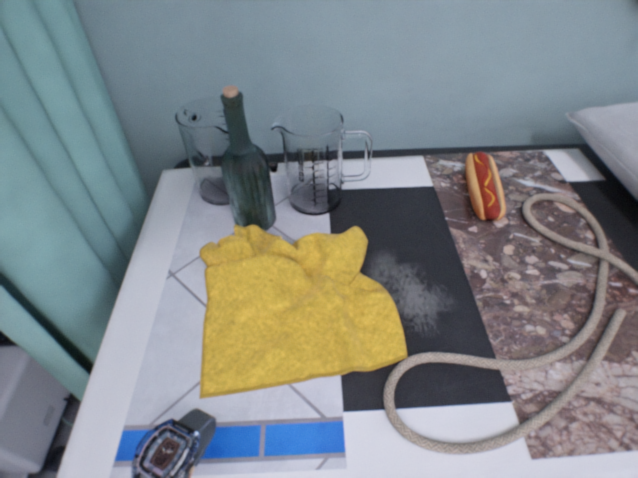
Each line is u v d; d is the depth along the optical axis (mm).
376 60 656
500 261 511
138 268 513
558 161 664
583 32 634
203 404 388
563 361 414
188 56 636
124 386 403
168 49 626
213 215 579
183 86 671
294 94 692
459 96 708
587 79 693
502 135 770
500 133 767
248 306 452
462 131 760
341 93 695
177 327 449
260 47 632
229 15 596
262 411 383
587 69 680
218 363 416
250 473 347
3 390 746
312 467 348
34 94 410
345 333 422
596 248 500
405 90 696
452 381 402
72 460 354
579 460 349
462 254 520
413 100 710
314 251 506
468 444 352
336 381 403
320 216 574
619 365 409
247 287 458
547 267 502
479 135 768
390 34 627
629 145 556
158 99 685
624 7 608
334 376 407
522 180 626
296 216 575
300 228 557
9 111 388
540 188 612
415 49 645
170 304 471
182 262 517
